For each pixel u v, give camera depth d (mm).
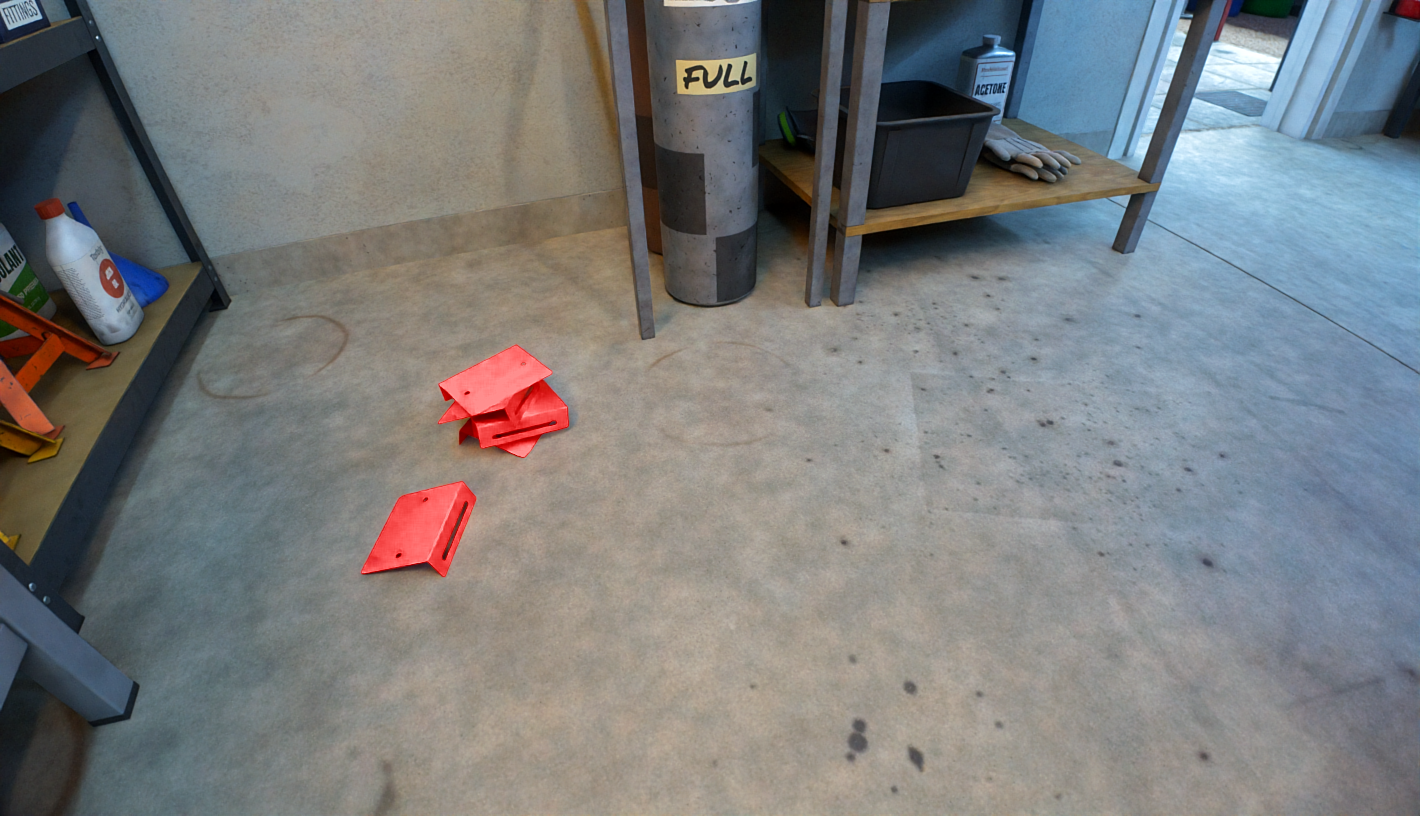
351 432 967
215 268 1271
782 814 558
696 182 1051
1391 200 1621
